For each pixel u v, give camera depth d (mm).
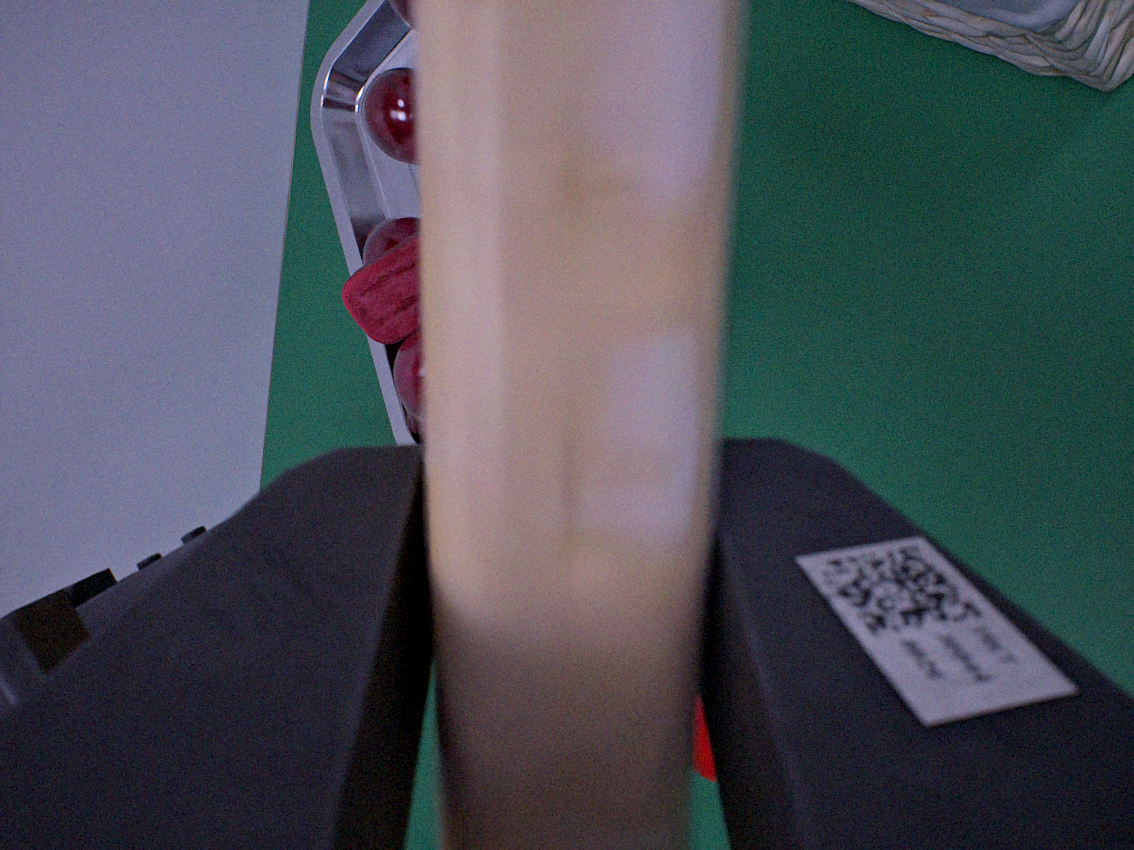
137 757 67
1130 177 361
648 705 90
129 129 665
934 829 60
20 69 608
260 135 740
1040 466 379
